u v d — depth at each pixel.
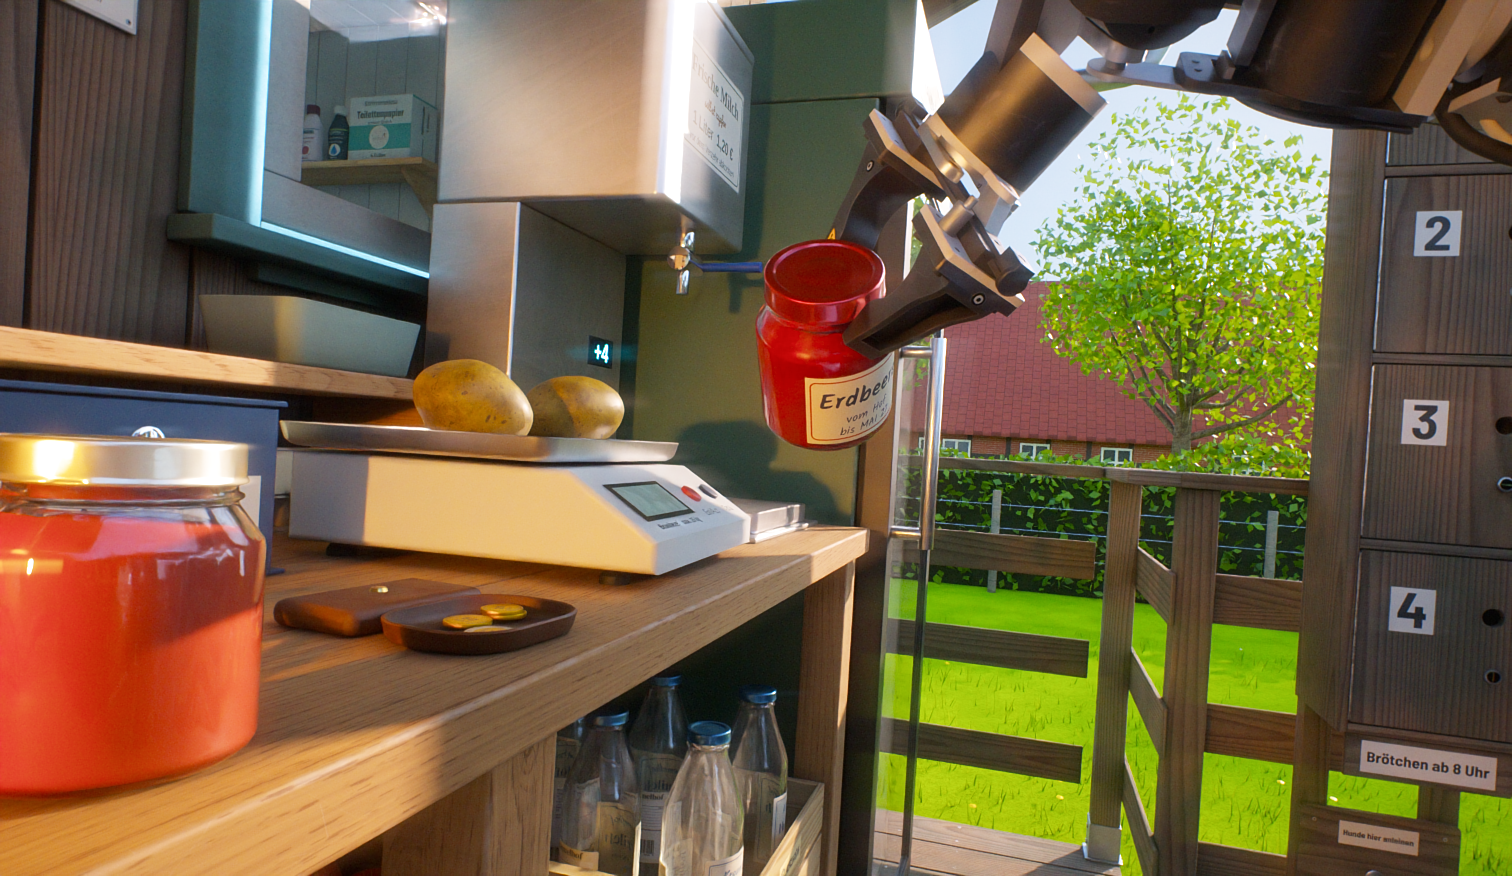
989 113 0.367
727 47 1.094
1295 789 1.569
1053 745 2.273
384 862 0.388
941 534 2.361
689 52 0.979
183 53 0.839
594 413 0.778
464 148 1.009
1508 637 1.312
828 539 0.991
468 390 0.671
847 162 1.228
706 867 0.853
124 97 0.788
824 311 0.412
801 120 1.248
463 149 1.010
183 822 0.220
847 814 1.221
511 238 0.990
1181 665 1.667
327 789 0.260
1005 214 0.371
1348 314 1.440
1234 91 0.358
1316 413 1.569
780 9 1.259
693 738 0.876
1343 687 1.374
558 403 0.766
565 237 1.088
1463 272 1.332
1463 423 1.331
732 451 1.275
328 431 0.632
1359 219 1.417
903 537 1.223
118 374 0.666
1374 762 1.364
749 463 1.267
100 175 0.772
